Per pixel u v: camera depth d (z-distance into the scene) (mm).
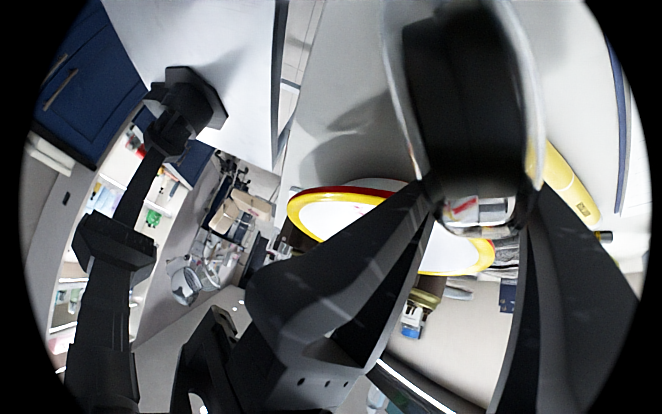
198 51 240
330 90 99
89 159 390
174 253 1895
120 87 418
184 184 1246
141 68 281
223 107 375
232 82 302
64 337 316
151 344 1442
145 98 321
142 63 266
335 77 90
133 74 450
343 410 1882
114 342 63
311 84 98
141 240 165
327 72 88
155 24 179
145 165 249
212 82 309
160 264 1608
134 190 216
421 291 271
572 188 61
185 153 1067
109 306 78
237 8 169
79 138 315
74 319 400
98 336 55
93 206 580
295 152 171
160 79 316
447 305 445
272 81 291
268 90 305
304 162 182
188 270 1757
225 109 384
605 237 73
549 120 55
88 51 212
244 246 5793
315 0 504
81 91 257
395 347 544
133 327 930
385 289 60
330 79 92
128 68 410
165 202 1283
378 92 90
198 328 55
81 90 255
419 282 282
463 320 378
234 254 5400
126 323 82
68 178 375
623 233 61
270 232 7011
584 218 69
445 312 440
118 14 139
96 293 74
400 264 60
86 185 423
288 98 1032
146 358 1194
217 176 2513
